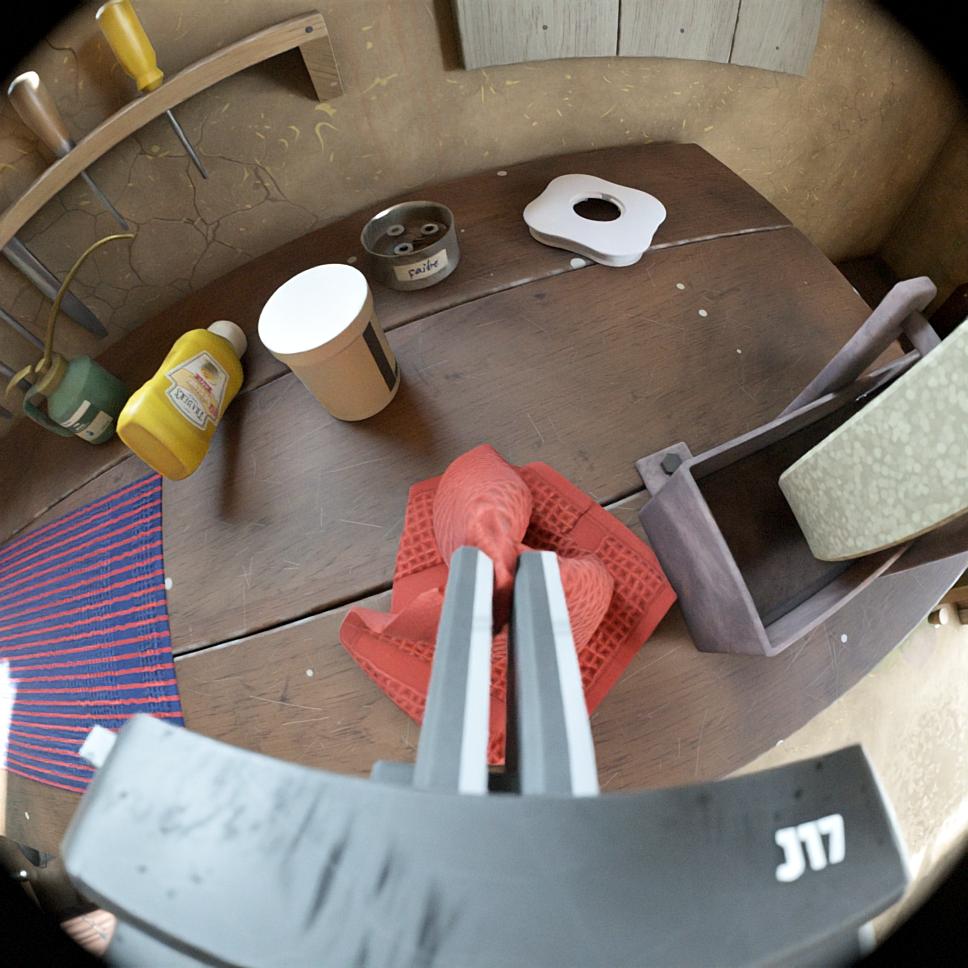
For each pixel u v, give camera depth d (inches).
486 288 13.50
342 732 8.99
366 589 10.30
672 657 8.91
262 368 13.36
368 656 8.80
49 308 12.56
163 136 9.74
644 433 11.04
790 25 9.33
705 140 17.71
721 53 11.64
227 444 12.39
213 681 9.65
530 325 12.73
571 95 14.27
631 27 10.55
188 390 10.29
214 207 13.62
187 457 9.84
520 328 12.72
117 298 14.61
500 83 13.10
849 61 11.05
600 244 12.81
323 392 10.48
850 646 8.15
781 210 24.30
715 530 6.67
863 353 6.00
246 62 7.41
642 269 13.27
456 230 14.88
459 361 12.48
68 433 13.11
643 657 9.00
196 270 15.83
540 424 11.45
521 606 3.07
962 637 30.32
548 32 10.60
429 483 10.81
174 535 11.42
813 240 28.69
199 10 6.11
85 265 12.21
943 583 8.05
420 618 4.29
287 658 9.79
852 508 4.27
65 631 10.40
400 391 12.31
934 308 27.93
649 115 15.85
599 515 10.26
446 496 7.45
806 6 7.90
